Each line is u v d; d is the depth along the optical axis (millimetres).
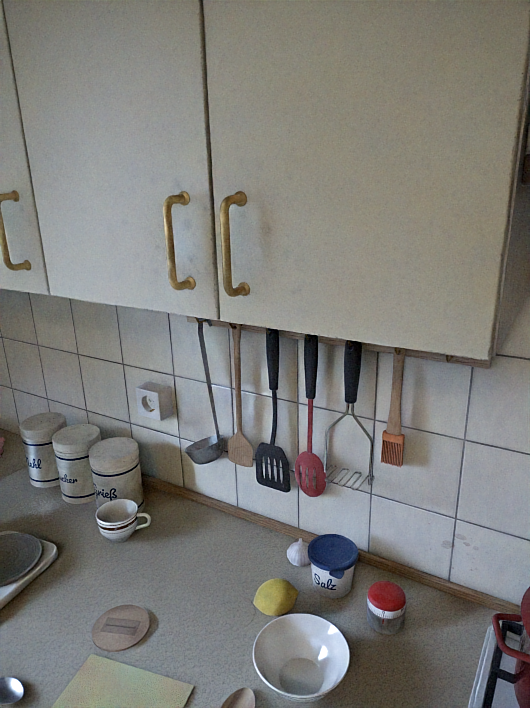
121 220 653
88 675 803
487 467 846
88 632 882
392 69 446
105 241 678
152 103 579
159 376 1169
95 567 1026
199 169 573
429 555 951
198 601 939
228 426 1108
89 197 669
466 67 418
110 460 1106
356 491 991
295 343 962
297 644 822
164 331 1121
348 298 529
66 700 766
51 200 707
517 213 477
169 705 755
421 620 889
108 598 951
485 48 408
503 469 834
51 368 1365
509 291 514
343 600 933
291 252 546
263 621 895
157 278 651
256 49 501
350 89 468
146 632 876
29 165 713
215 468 1165
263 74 505
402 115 453
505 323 526
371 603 861
